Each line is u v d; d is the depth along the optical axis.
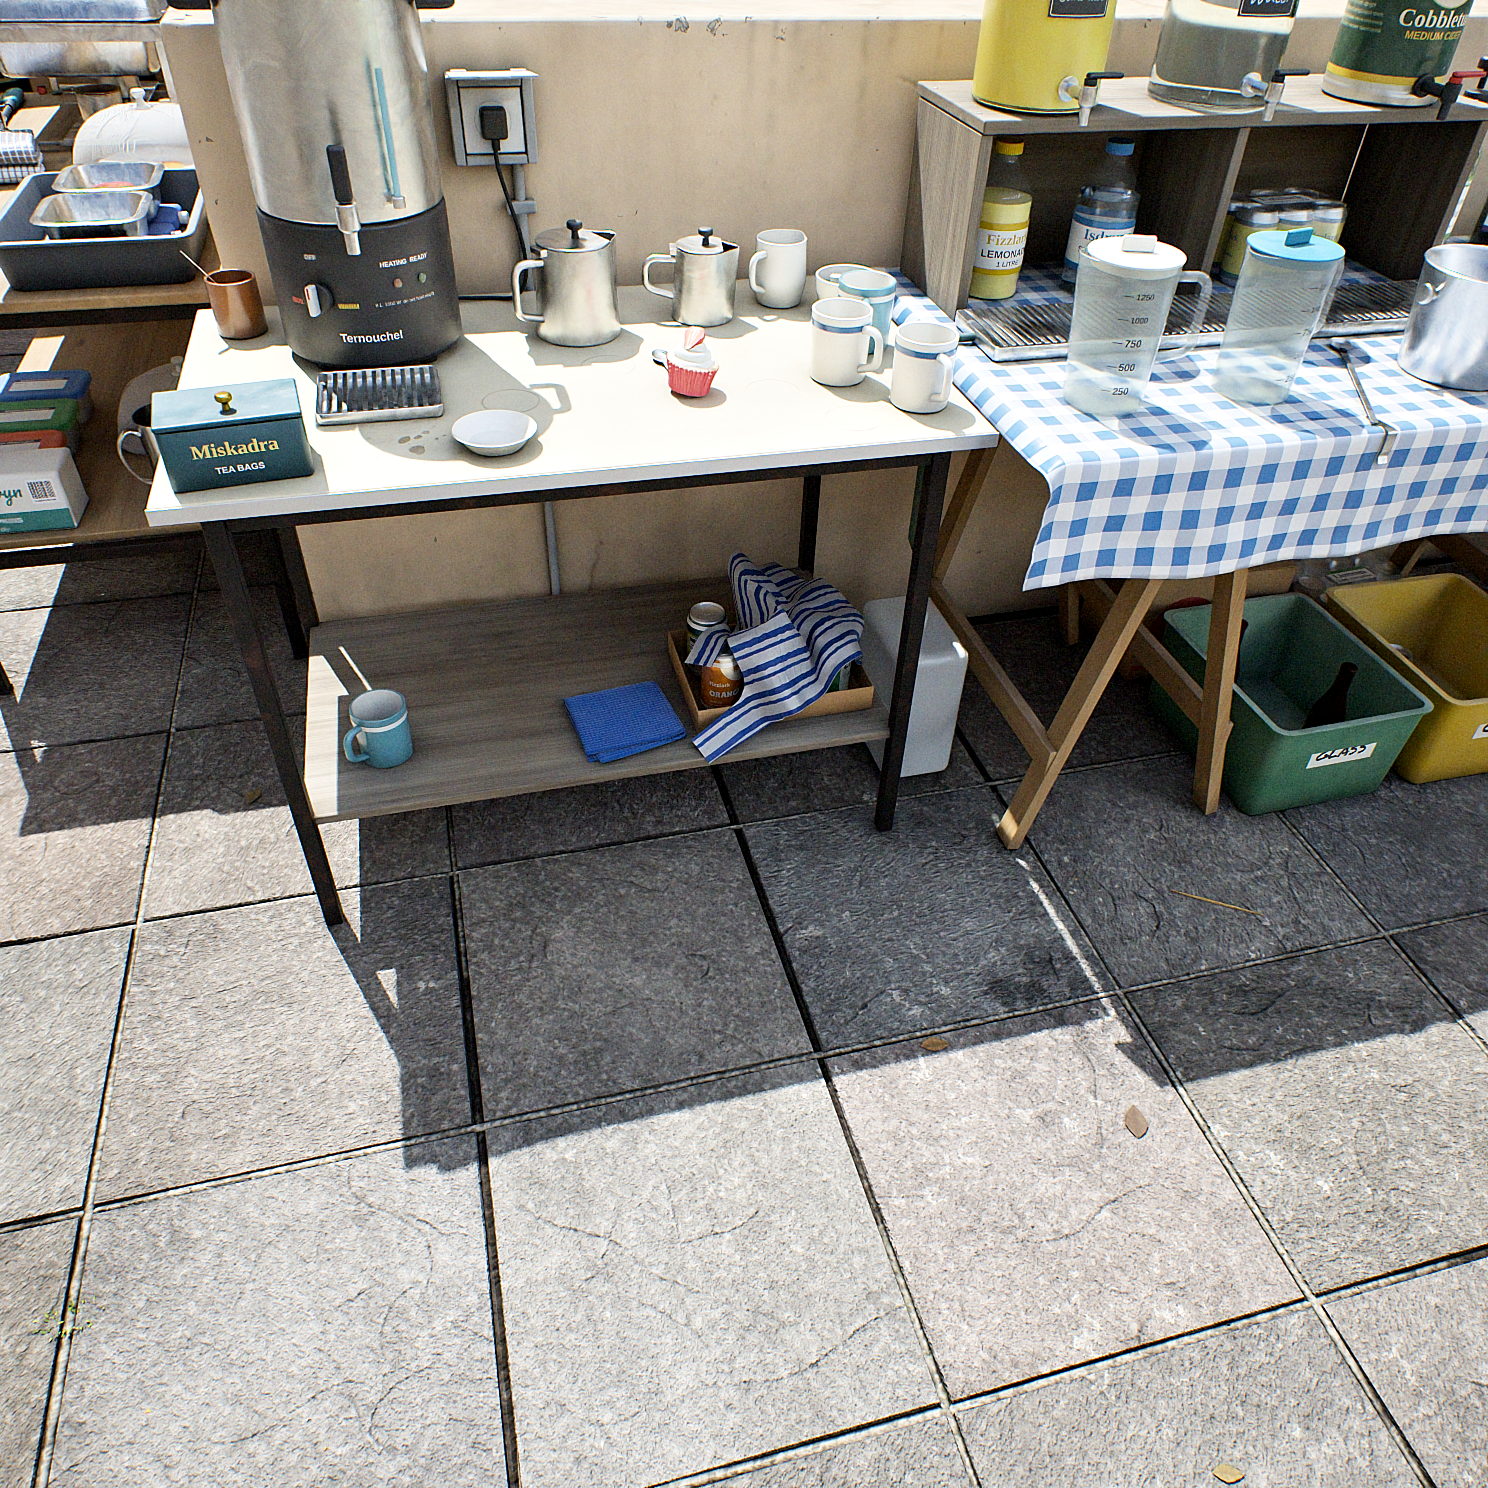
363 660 1.909
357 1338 1.301
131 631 2.313
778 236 1.751
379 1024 1.622
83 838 1.875
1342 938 1.807
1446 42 1.633
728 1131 1.515
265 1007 1.637
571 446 1.381
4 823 1.895
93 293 1.759
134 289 1.778
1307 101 1.695
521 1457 1.216
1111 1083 1.592
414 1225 1.403
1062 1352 1.317
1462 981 1.749
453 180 1.672
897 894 1.845
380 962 1.705
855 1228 1.420
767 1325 1.328
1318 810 2.032
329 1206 1.418
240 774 2.004
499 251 1.752
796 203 1.823
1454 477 1.542
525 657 1.931
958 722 2.185
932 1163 1.491
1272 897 1.868
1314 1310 1.368
